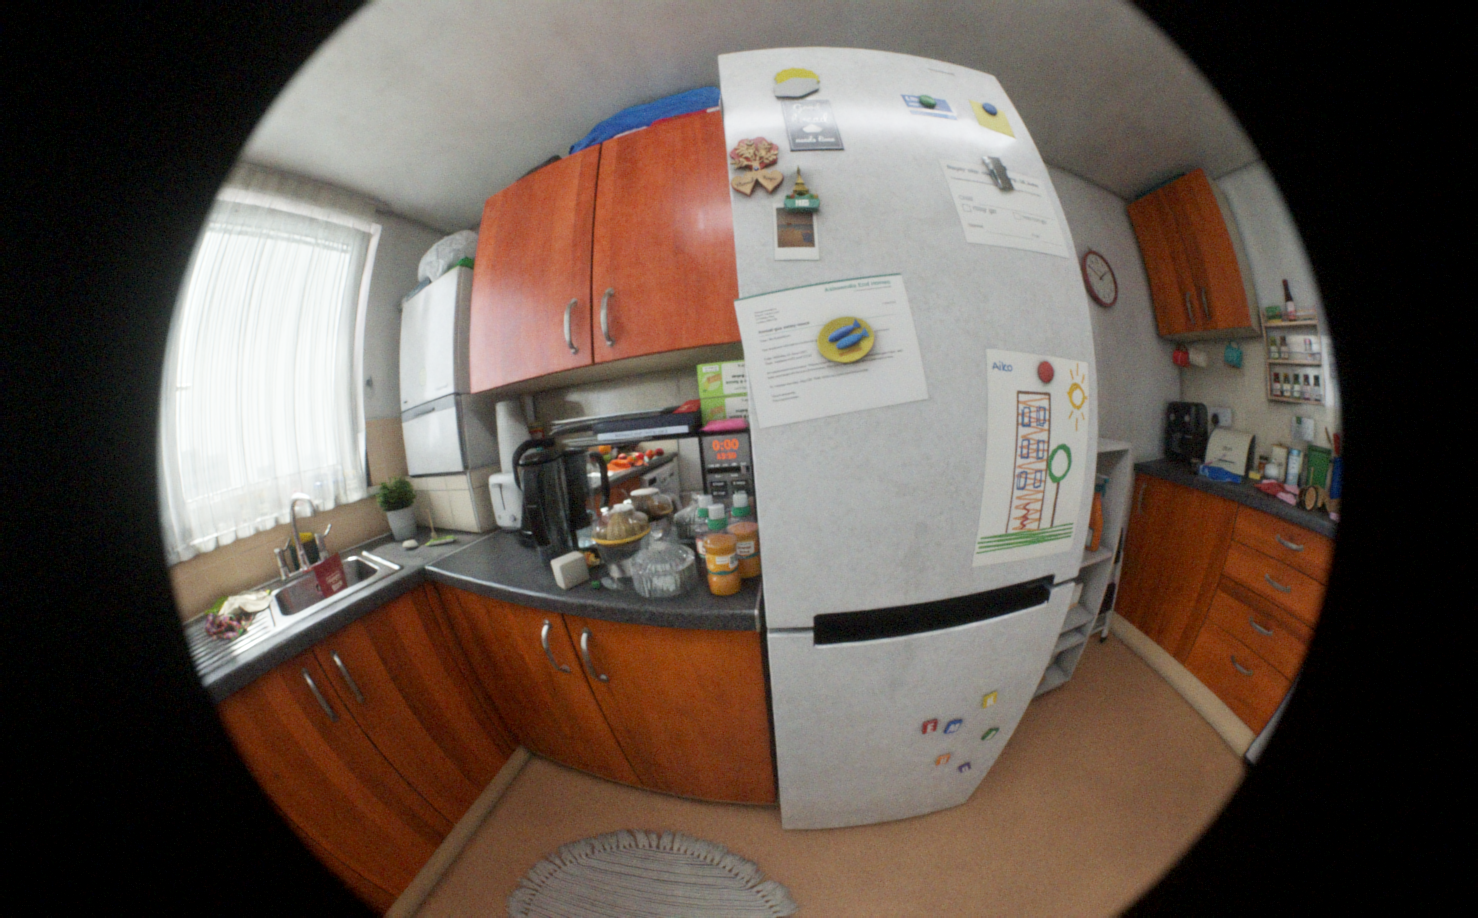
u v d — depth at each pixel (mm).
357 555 563
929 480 383
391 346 822
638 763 627
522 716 668
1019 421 356
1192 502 506
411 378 820
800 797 507
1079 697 685
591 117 673
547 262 722
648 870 416
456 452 823
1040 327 332
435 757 384
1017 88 398
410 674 445
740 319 382
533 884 245
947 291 346
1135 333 776
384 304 743
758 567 591
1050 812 314
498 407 883
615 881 352
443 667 562
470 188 777
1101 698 608
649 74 543
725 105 331
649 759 617
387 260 695
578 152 661
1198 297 402
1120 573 904
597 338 737
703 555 596
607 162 661
